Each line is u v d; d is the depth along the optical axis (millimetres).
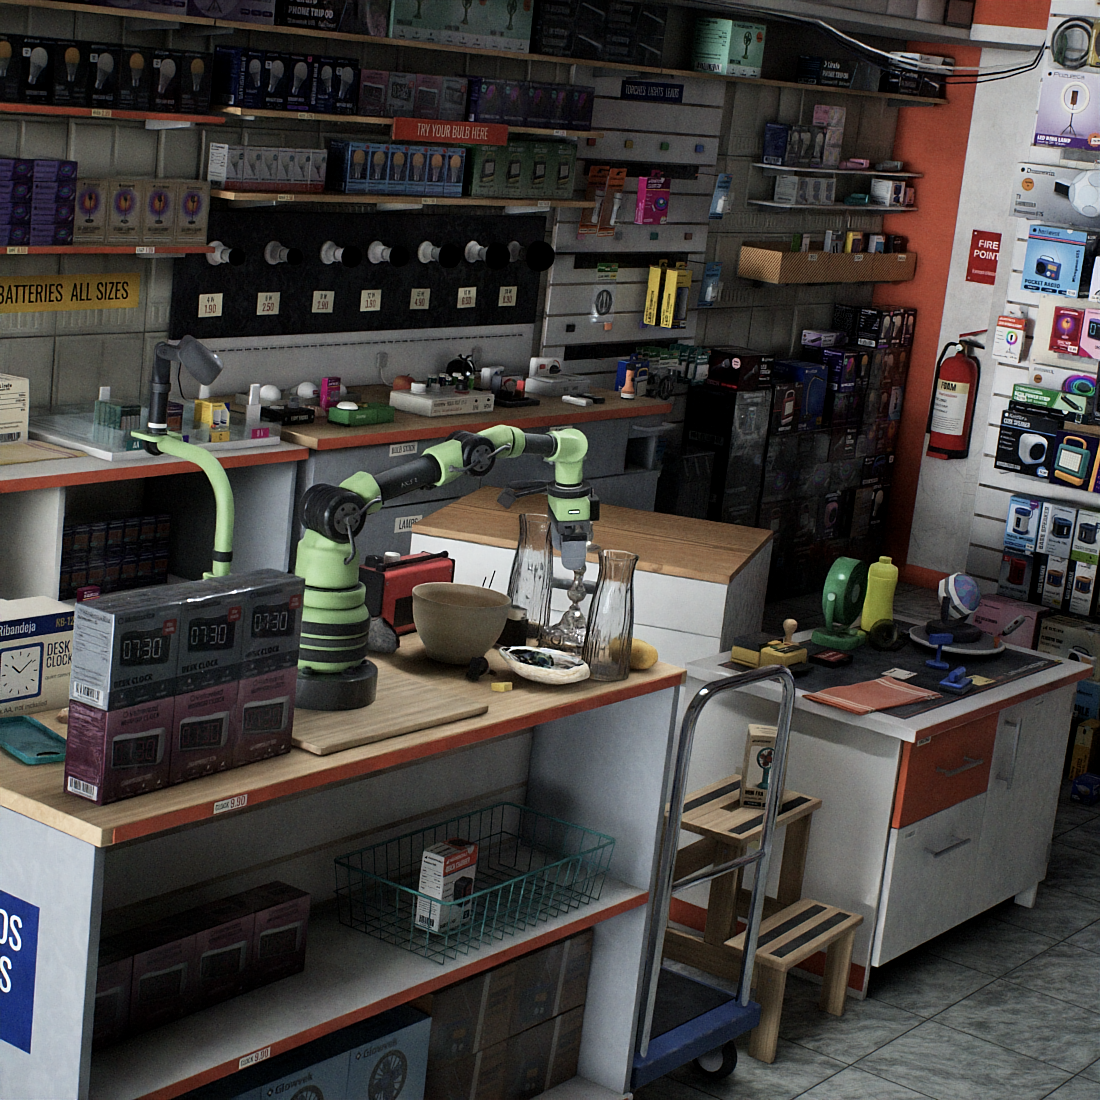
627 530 5476
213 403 5366
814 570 8560
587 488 3562
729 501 7942
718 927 4454
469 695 3465
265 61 5726
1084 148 6845
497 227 6871
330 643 3258
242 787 2935
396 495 3340
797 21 6802
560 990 3860
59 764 2946
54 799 2814
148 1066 2993
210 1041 3086
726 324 8070
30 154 5402
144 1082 2947
